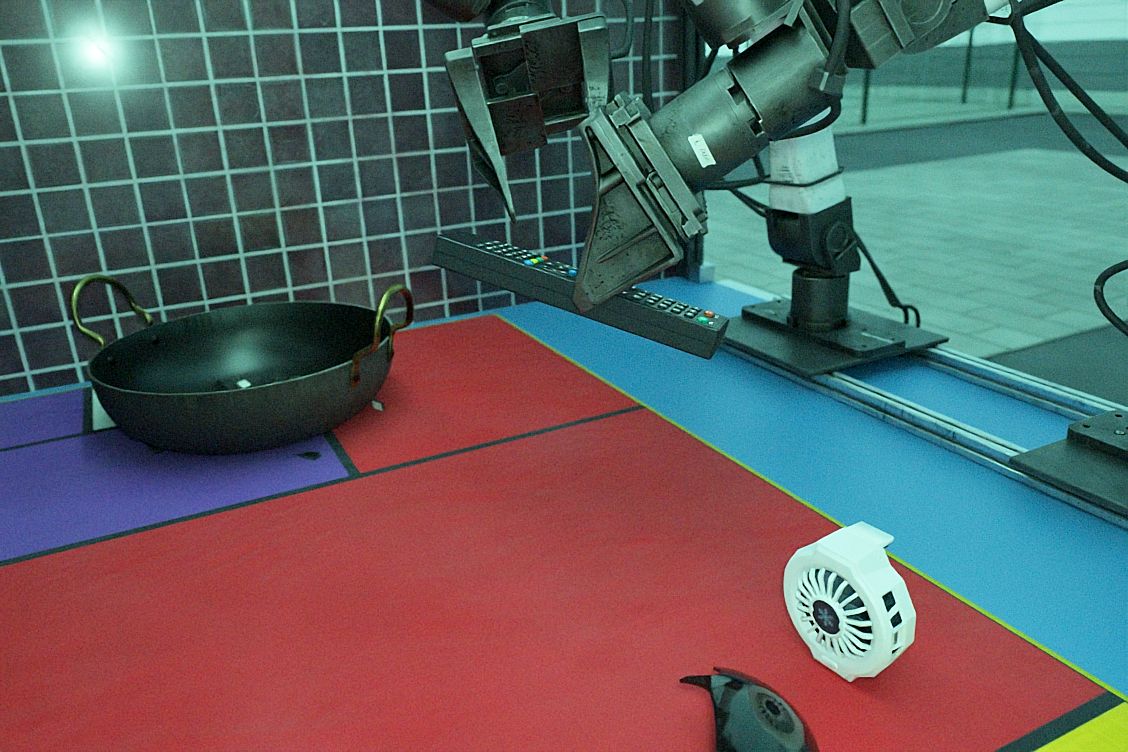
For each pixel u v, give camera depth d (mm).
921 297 3832
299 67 1038
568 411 884
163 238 1025
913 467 742
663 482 733
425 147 1133
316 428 809
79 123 955
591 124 515
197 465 804
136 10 948
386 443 831
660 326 564
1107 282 3924
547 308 1237
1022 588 577
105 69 951
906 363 972
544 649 538
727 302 1225
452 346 1093
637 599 581
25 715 503
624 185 541
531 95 661
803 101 519
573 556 634
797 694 491
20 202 952
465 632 557
